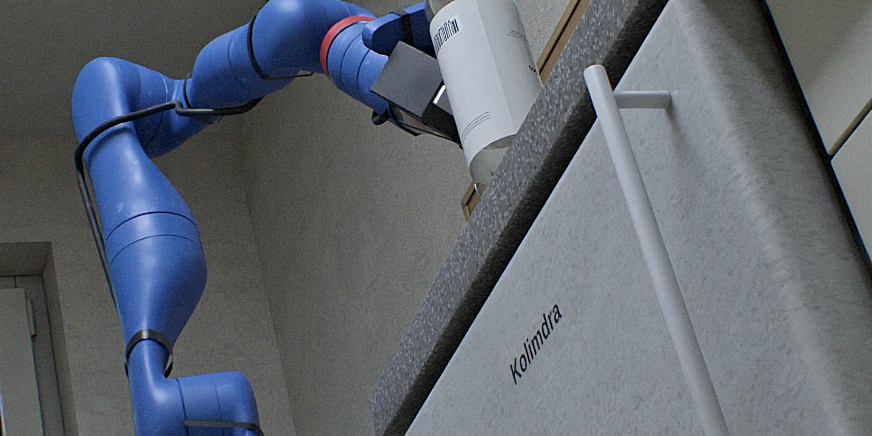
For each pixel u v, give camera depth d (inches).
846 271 37.64
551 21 102.71
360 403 133.06
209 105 74.66
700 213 40.13
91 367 145.29
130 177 74.17
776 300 37.47
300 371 145.69
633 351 43.10
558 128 46.44
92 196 153.95
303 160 143.71
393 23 63.67
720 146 39.30
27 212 151.36
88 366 145.26
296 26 68.34
